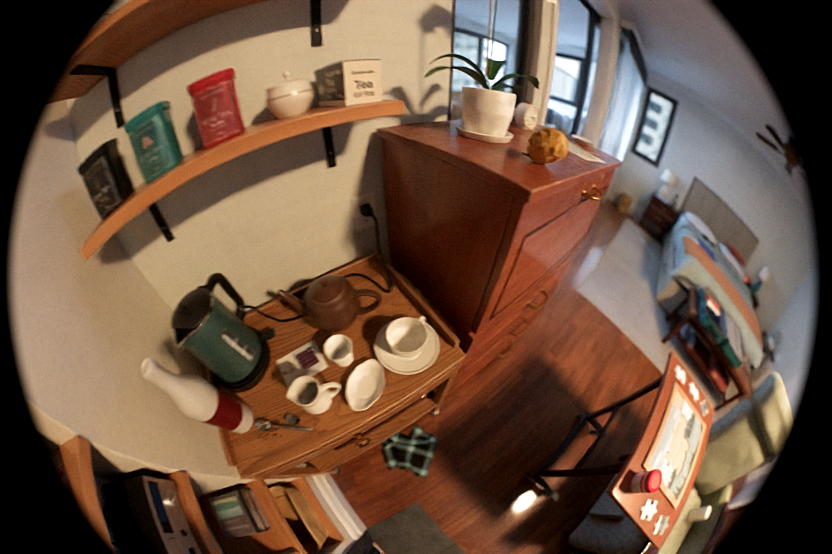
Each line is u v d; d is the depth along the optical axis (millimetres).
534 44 544
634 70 978
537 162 340
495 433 976
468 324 560
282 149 413
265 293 611
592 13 550
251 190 424
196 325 296
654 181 2121
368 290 507
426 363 482
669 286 1298
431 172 428
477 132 416
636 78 1104
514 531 588
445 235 485
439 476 841
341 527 517
